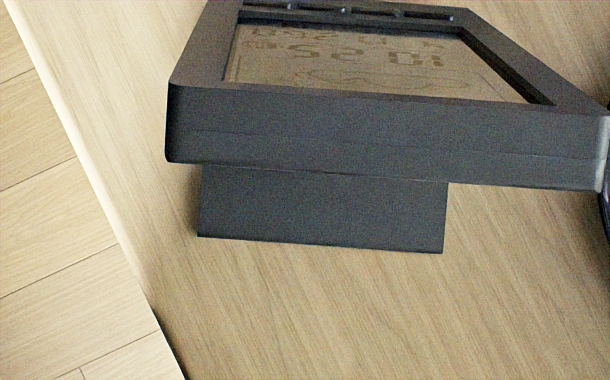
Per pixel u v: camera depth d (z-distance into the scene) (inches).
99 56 9.64
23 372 41.59
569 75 9.71
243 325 9.78
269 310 9.77
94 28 9.63
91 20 9.62
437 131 5.24
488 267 9.79
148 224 9.72
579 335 9.83
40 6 9.61
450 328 9.81
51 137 41.16
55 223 41.33
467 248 9.78
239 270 9.75
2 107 41.08
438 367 9.82
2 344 41.52
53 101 9.72
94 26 9.63
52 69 9.64
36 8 9.61
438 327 9.81
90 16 9.62
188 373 9.81
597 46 9.70
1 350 41.53
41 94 41.08
